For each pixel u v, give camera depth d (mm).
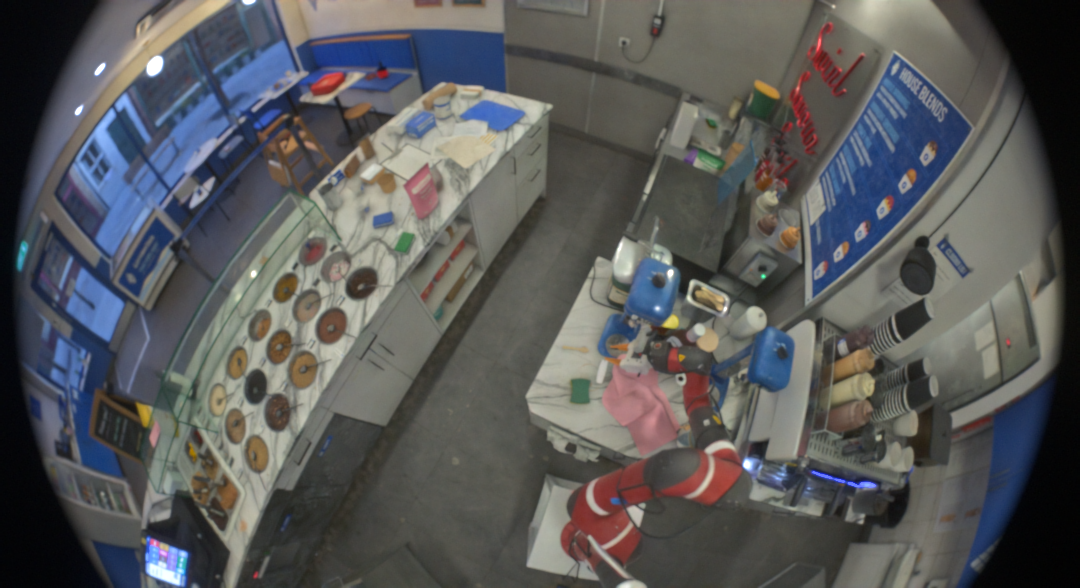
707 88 2105
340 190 1585
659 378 1139
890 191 513
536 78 2786
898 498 1046
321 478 1227
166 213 2303
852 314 752
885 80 486
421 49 2932
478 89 1991
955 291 391
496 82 3008
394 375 1635
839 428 536
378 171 1583
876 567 760
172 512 558
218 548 586
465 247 2017
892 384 629
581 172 2929
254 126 2934
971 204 238
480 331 2180
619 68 2333
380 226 1446
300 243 1410
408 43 2830
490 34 2519
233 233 2611
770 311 1146
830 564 1178
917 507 799
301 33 2999
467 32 2574
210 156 2707
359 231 1442
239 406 989
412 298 1525
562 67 2570
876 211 578
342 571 1315
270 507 876
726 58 1807
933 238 390
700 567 1398
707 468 513
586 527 743
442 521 1580
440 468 1743
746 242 1060
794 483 757
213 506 724
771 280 1122
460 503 1644
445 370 2044
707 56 1879
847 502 797
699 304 1119
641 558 1470
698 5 1565
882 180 554
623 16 1919
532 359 2096
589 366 1162
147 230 1771
